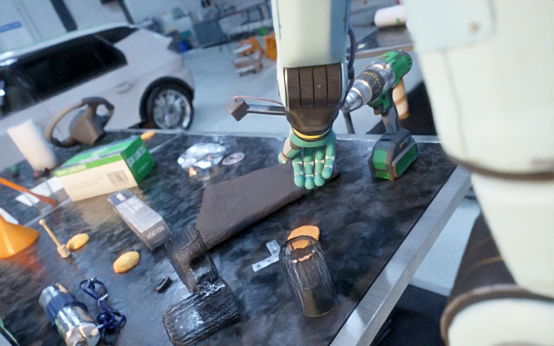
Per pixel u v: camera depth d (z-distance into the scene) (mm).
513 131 168
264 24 8480
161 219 844
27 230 1126
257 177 986
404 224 646
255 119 4291
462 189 693
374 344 1028
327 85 430
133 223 870
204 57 11377
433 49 183
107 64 4185
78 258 929
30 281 908
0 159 3431
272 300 592
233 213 851
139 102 4265
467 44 164
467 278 243
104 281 800
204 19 12947
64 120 3756
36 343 694
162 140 1622
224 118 4756
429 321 1043
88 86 3902
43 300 709
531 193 175
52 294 707
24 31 6767
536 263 192
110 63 4208
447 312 248
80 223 1118
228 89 6212
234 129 4223
